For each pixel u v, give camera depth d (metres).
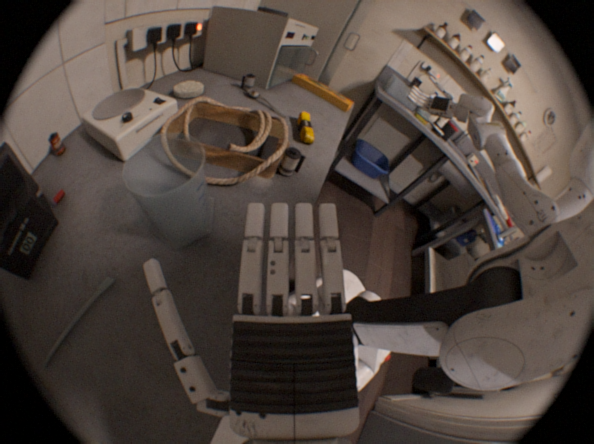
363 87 1.268
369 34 0.884
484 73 0.610
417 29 0.691
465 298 0.213
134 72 0.235
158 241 0.171
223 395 0.071
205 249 0.190
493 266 0.200
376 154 1.574
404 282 1.376
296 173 0.297
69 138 0.150
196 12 0.242
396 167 1.671
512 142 0.867
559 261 0.069
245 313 0.107
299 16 0.415
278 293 0.115
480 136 0.296
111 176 0.174
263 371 0.076
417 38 0.751
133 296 0.132
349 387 0.072
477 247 1.966
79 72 0.098
